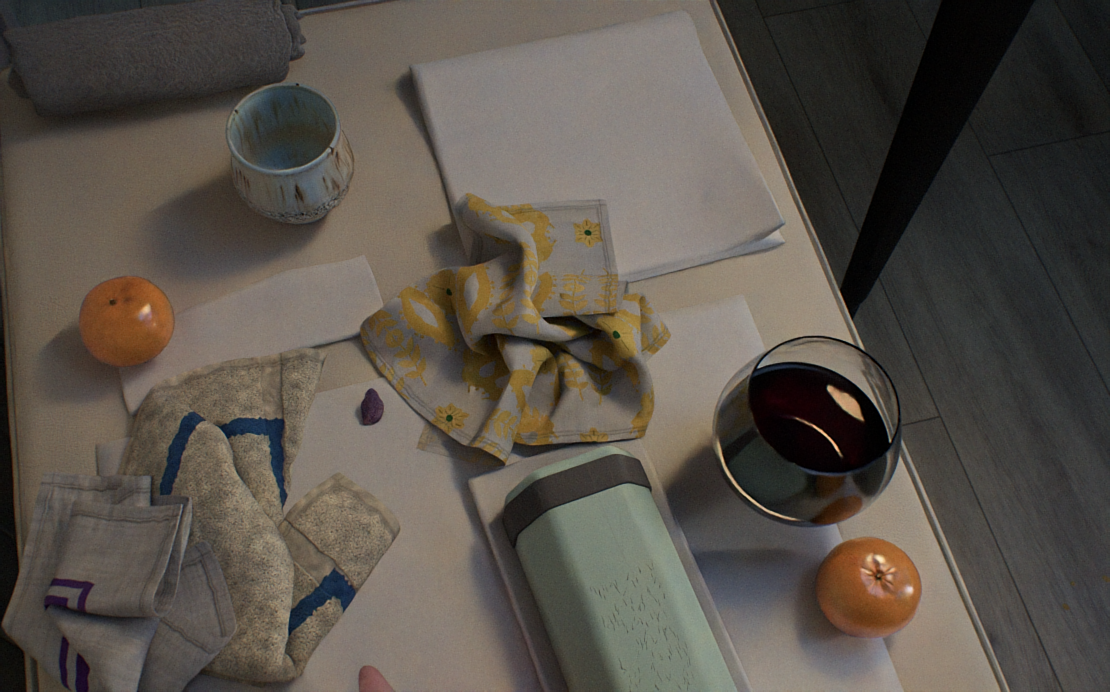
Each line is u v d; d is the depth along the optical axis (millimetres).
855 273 1590
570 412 845
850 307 1642
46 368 876
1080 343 1683
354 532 802
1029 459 1600
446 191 953
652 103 985
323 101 882
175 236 929
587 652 731
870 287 1607
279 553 774
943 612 812
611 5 1050
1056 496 1577
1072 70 1908
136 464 827
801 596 811
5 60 1305
